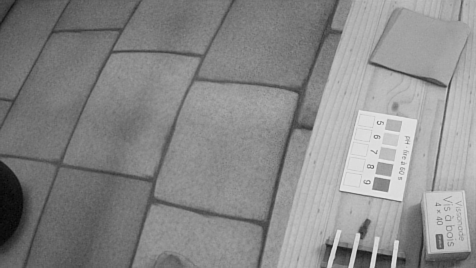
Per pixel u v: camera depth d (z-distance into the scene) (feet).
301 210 2.436
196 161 5.610
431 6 2.875
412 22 2.792
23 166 5.496
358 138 2.558
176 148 5.650
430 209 2.311
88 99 5.845
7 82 5.908
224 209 5.448
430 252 2.250
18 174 5.459
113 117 5.756
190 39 6.163
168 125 5.743
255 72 6.016
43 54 6.078
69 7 6.382
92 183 5.467
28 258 5.145
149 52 6.106
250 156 5.655
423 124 2.612
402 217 2.451
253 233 5.384
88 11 6.347
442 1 2.894
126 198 5.427
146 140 5.670
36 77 5.941
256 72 6.016
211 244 5.318
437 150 2.577
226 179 5.559
